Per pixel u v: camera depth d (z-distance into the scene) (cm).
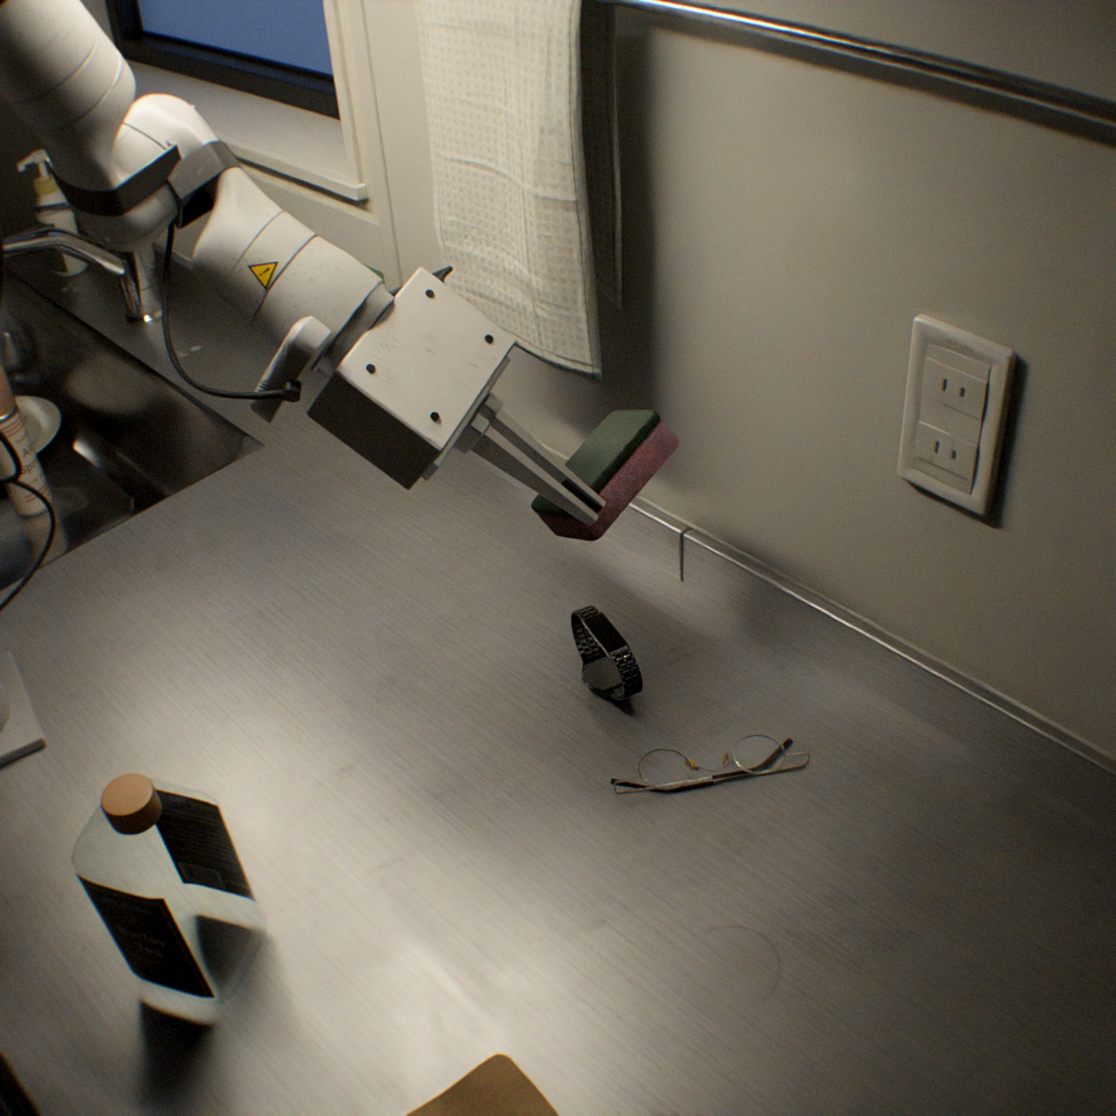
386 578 105.4
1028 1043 67.9
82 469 156.5
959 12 60.9
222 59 141.8
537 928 77.2
